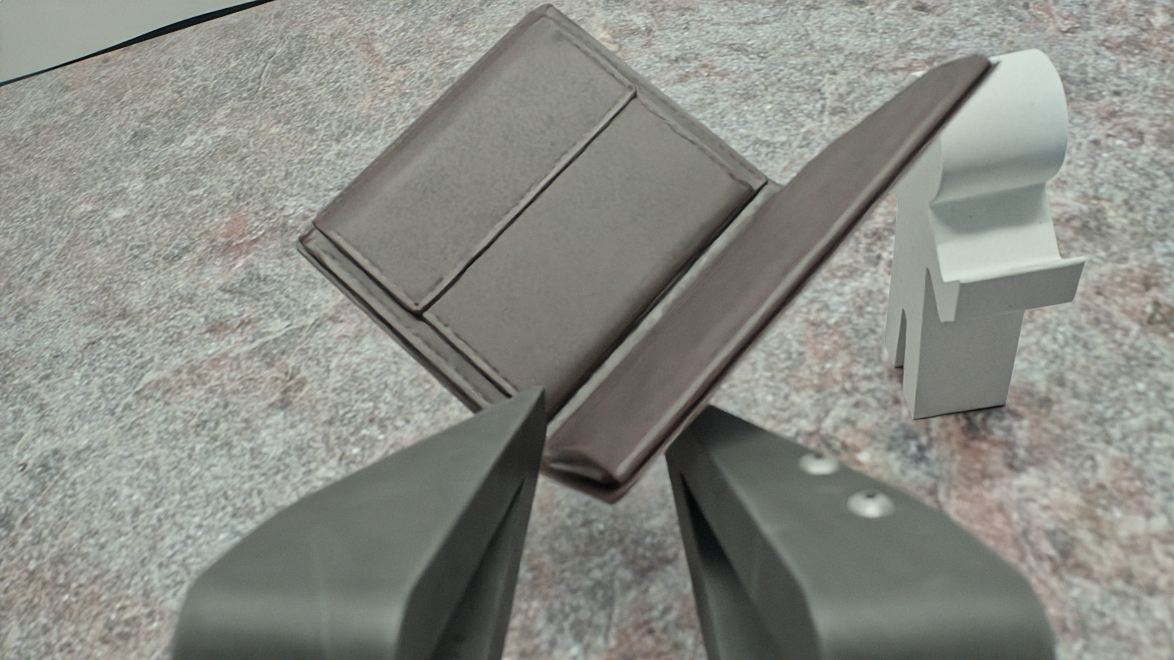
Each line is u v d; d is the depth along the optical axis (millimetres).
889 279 304
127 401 352
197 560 291
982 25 390
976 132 190
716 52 424
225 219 425
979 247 207
